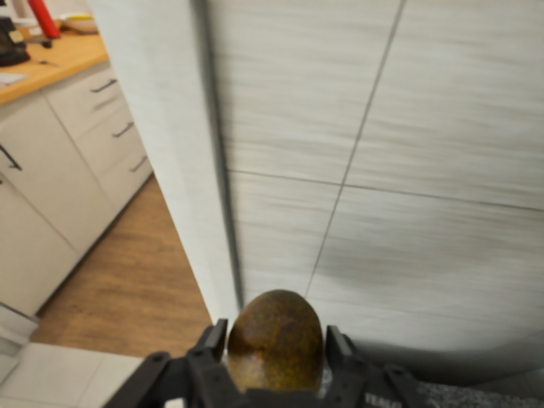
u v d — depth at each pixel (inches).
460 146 5.79
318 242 9.10
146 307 48.75
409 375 4.75
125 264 54.98
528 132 5.38
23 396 37.87
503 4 3.96
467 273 9.51
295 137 6.08
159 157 6.41
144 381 4.04
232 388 3.79
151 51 4.52
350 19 4.31
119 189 61.10
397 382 4.52
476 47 4.40
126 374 40.85
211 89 5.30
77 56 47.71
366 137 5.88
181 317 47.94
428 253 8.87
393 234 8.32
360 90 5.13
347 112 5.49
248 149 6.48
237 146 6.45
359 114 5.50
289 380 5.57
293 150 6.35
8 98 34.95
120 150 59.67
